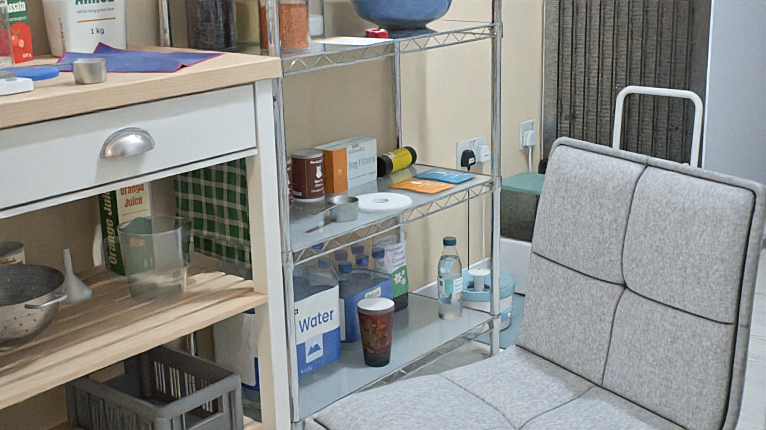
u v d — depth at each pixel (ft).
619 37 10.287
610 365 5.080
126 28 6.491
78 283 6.322
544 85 10.957
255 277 6.344
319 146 8.257
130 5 6.922
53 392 6.935
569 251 5.275
